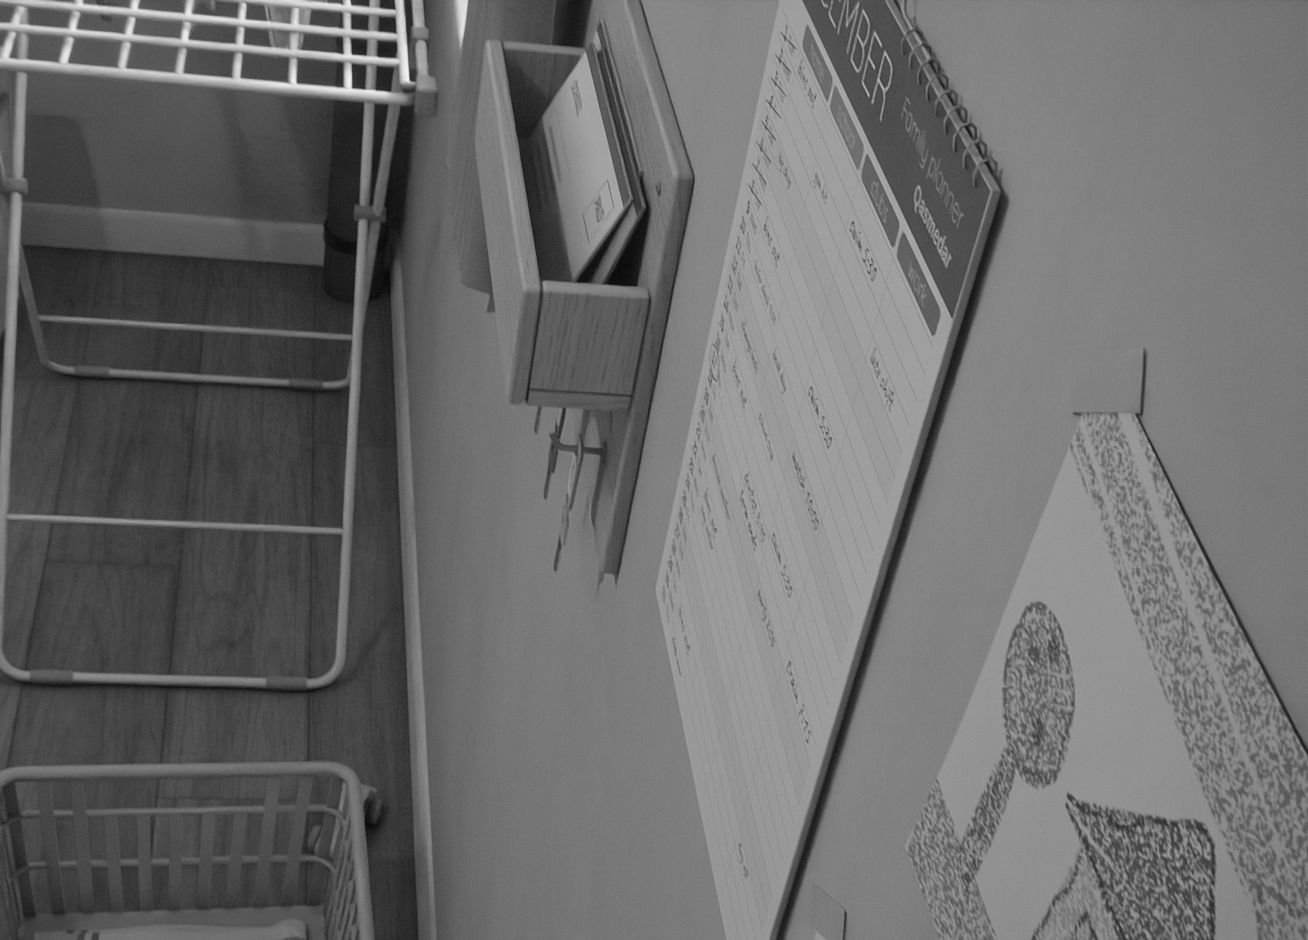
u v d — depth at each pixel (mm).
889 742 709
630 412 1179
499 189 1253
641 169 1172
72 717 2611
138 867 2422
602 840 1268
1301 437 438
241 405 3247
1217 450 476
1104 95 551
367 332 3489
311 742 2644
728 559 937
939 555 667
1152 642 500
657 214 1123
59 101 3394
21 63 2075
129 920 2307
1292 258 445
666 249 1110
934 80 681
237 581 2887
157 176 3507
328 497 3085
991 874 603
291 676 2742
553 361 1147
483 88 1383
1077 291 563
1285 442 444
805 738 793
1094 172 556
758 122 921
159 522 2665
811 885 797
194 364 3322
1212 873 464
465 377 2291
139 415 3180
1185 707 481
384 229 3508
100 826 2466
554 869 1457
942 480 667
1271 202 456
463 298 2362
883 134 729
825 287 796
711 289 1032
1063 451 568
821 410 793
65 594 2804
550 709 1515
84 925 2290
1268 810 440
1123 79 540
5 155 3125
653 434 1167
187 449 3127
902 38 713
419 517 2854
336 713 2697
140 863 2280
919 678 681
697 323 1062
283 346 3410
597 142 1242
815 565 791
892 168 717
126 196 3523
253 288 3546
